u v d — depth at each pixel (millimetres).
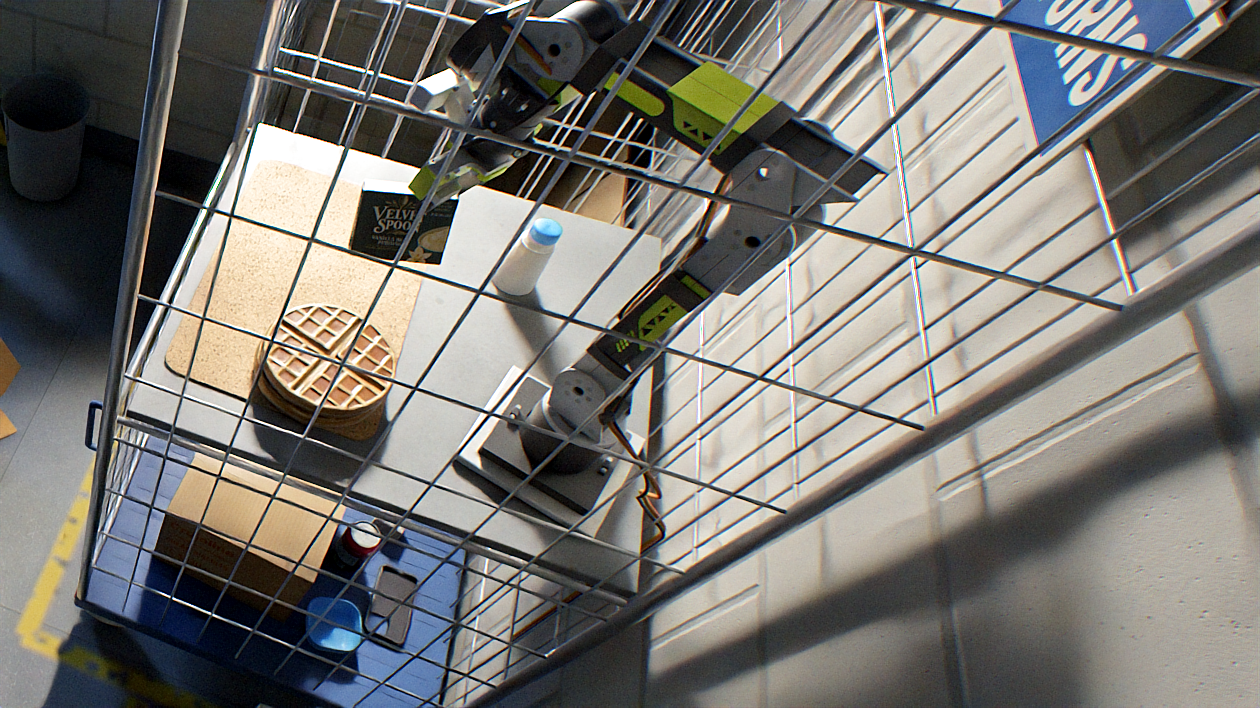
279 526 1576
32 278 2412
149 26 2263
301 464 1130
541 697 1293
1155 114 659
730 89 784
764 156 748
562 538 993
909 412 738
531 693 1329
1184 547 536
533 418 1097
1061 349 610
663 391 1264
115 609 1709
